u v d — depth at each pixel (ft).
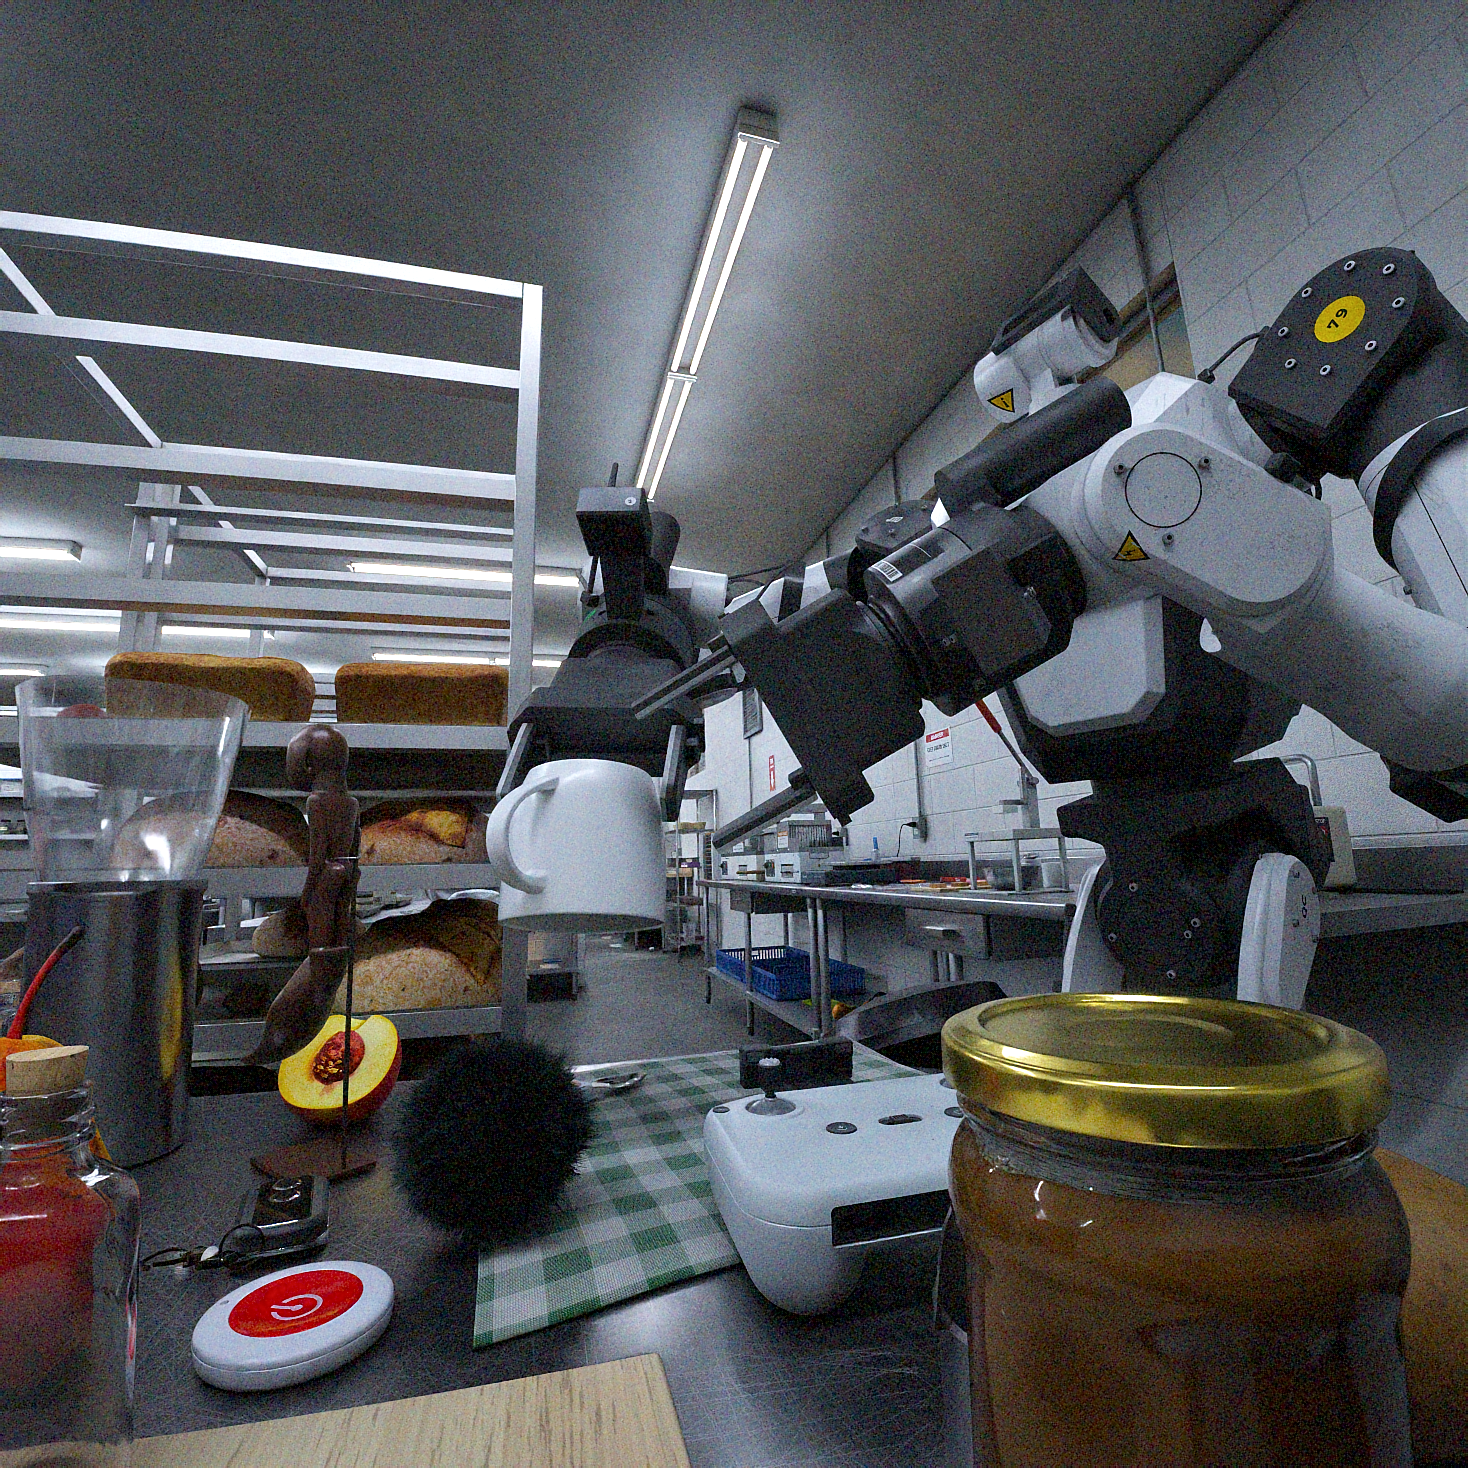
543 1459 0.545
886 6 6.275
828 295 9.776
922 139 7.566
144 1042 1.243
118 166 7.369
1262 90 6.545
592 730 1.502
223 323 9.755
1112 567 1.105
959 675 1.127
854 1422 0.626
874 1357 0.714
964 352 10.975
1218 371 7.091
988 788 10.737
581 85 6.900
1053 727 2.032
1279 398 1.592
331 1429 0.574
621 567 1.616
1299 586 1.018
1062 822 2.142
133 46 6.221
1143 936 1.991
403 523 4.285
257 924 5.821
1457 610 1.316
